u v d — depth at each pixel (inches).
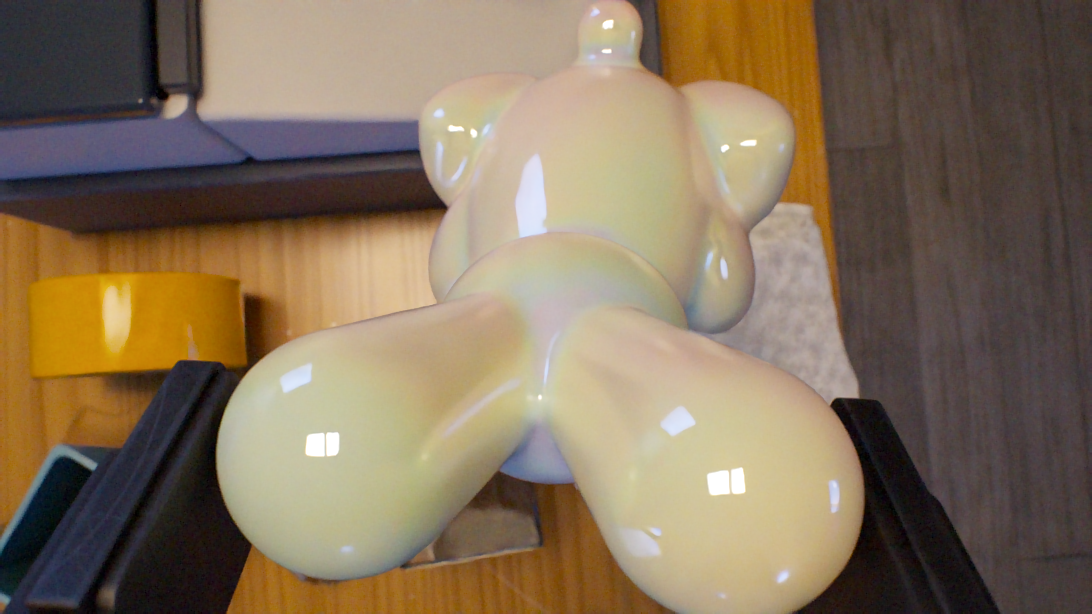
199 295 16.53
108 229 19.84
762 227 19.18
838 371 18.32
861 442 3.90
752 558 3.17
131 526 3.21
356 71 13.90
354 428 3.44
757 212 8.17
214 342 16.76
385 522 3.50
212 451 3.87
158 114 13.07
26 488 19.73
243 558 4.43
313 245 20.00
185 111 13.15
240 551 4.37
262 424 3.48
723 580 3.23
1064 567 54.81
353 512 3.42
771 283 18.51
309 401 3.47
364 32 13.98
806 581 3.27
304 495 3.39
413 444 3.54
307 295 19.93
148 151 14.83
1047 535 54.94
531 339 4.75
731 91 8.24
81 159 15.03
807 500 3.19
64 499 17.42
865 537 3.62
